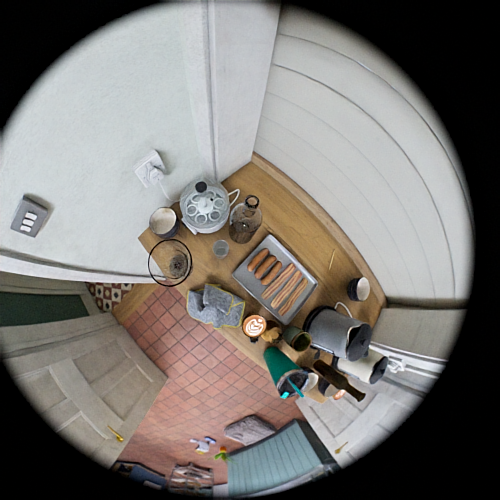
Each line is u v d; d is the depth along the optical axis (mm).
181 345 1212
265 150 563
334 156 329
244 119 343
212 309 411
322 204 540
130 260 664
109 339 906
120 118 193
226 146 406
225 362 1176
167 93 216
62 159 145
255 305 467
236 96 246
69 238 283
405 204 195
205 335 1245
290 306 453
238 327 449
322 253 508
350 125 206
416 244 204
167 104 245
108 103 141
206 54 116
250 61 155
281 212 544
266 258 501
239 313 444
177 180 534
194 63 141
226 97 235
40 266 197
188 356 1184
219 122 298
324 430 386
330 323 339
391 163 175
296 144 416
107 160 251
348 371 298
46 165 117
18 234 108
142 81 148
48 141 90
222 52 114
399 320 290
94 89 91
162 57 117
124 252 580
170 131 329
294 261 497
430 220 125
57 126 87
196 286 480
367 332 232
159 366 1137
